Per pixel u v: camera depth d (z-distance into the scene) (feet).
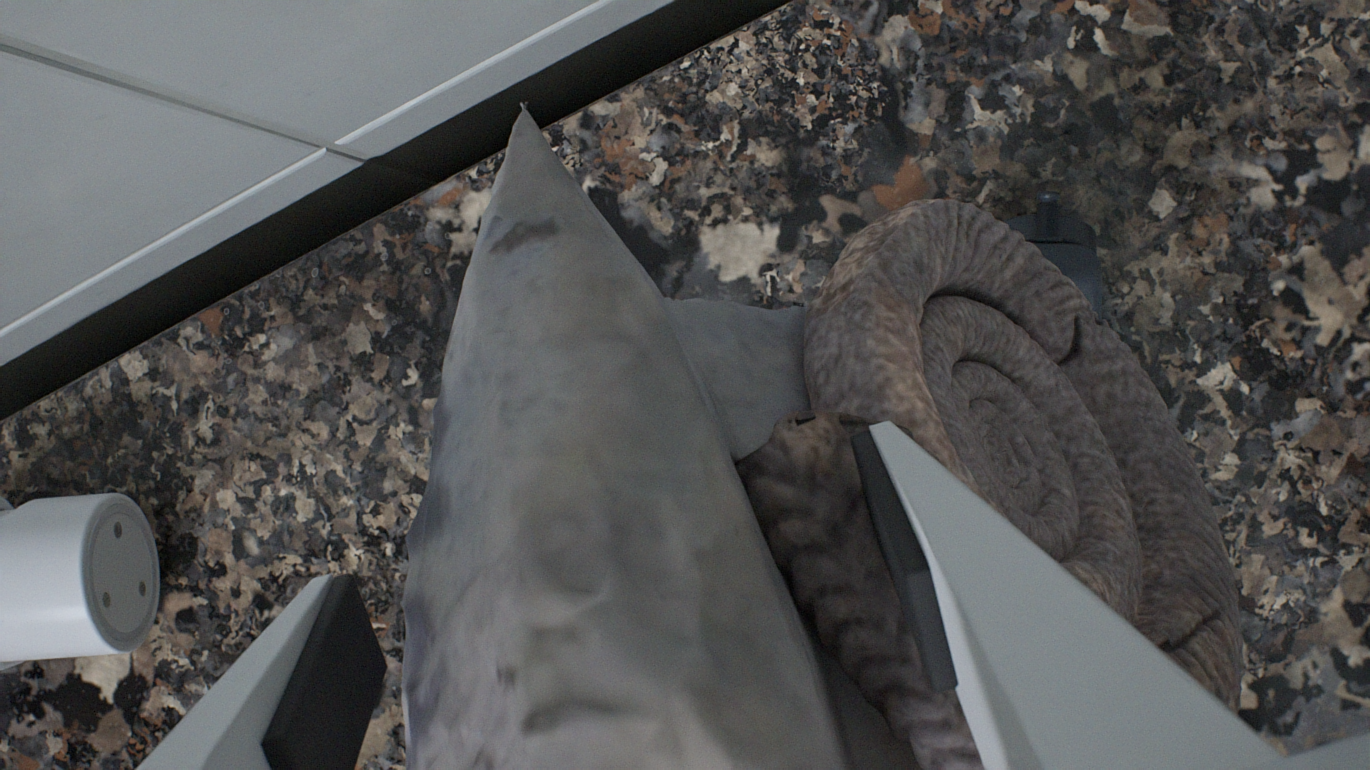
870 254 0.571
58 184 1.263
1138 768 0.233
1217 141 1.381
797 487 0.472
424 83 1.464
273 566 1.538
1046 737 0.251
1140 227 1.394
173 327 1.555
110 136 1.218
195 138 1.317
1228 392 1.384
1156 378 1.394
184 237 1.578
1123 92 1.395
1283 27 1.369
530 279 0.496
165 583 1.558
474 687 0.435
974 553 0.344
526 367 0.472
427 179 1.828
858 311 0.546
